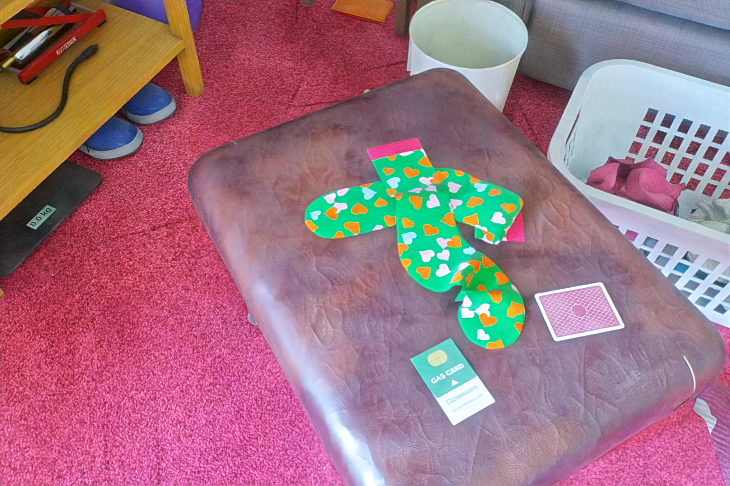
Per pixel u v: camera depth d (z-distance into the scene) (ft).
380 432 2.297
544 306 2.585
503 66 4.280
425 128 3.173
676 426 3.821
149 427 3.744
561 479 2.393
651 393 2.440
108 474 3.587
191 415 3.791
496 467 2.240
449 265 2.687
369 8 6.094
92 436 3.708
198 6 5.511
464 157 3.066
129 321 4.142
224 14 6.039
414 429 2.298
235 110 5.296
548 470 2.294
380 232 2.792
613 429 2.386
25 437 3.698
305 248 2.744
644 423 2.469
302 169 2.999
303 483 3.580
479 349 2.477
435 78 3.414
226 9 6.084
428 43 4.879
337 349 2.480
